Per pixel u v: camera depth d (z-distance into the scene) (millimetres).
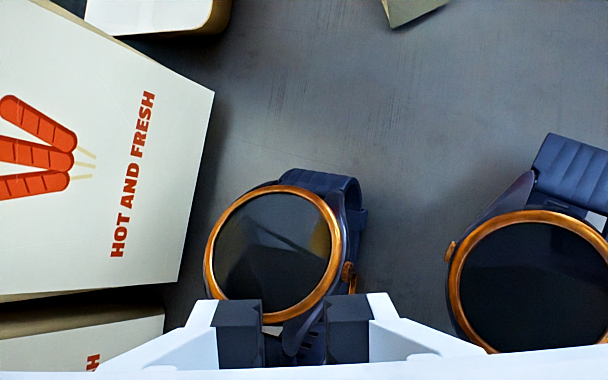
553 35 188
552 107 185
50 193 158
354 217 198
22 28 139
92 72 165
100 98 170
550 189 127
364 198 208
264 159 227
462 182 195
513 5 194
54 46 150
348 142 214
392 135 207
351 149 213
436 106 201
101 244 181
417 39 207
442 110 200
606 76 179
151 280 209
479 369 63
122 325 202
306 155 220
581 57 183
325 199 160
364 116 212
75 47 157
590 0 184
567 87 184
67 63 156
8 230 145
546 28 189
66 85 157
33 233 154
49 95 152
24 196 149
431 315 193
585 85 181
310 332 197
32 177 151
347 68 217
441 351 83
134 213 194
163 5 259
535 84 188
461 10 202
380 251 203
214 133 239
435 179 198
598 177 129
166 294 239
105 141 175
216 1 214
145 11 261
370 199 207
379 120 210
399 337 92
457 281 134
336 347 101
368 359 101
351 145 213
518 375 61
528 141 187
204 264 160
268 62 232
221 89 240
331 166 215
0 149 139
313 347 189
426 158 201
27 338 160
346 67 218
